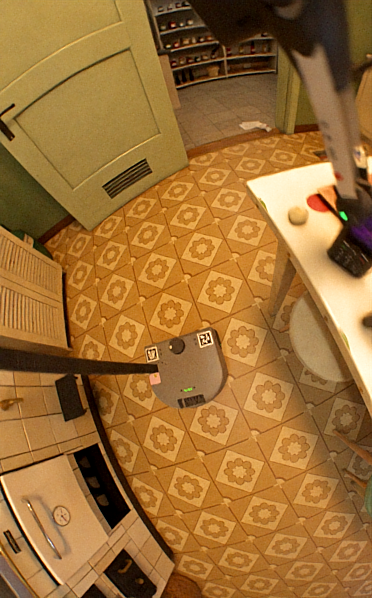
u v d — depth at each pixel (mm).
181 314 1046
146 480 801
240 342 1002
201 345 842
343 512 730
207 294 1073
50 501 313
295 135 1491
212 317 1039
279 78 1037
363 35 571
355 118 111
